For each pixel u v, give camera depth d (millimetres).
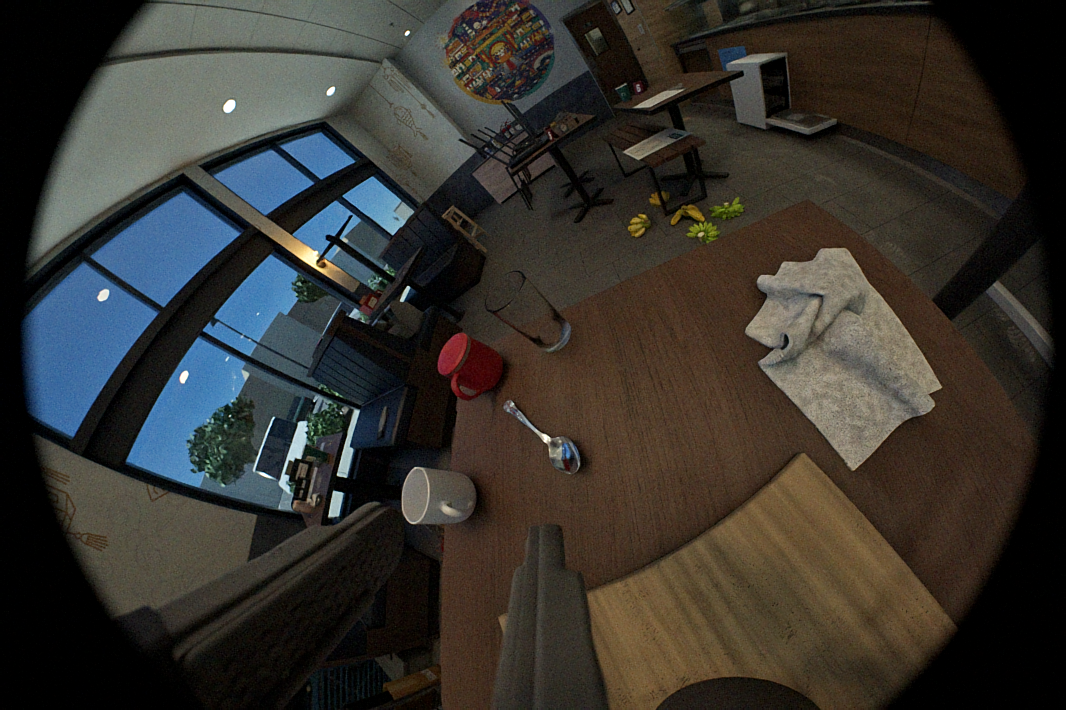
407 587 799
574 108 3410
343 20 999
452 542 296
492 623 187
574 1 1828
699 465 186
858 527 64
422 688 395
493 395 421
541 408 343
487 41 2370
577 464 245
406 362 1504
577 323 387
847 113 528
